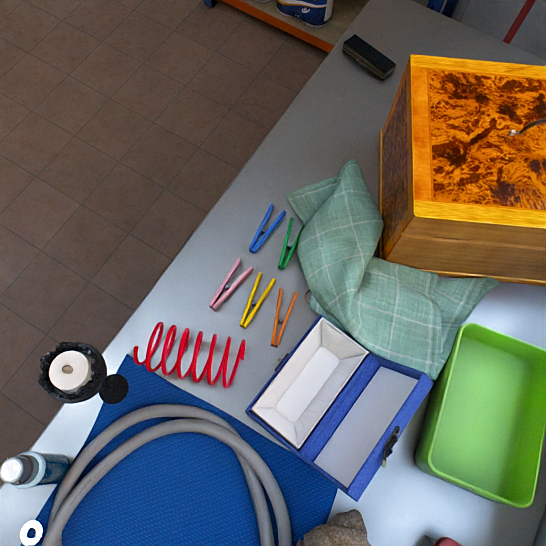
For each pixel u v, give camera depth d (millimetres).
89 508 501
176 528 496
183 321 577
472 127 511
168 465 518
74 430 529
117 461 507
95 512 499
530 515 510
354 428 498
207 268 603
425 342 543
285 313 584
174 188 1614
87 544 489
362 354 541
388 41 751
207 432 509
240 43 1857
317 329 551
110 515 499
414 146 500
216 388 550
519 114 519
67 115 1712
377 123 692
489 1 1662
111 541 490
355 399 526
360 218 588
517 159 498
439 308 566
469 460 525
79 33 1855
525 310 594
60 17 1882
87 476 495
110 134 1687
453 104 522
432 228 491
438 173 489
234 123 1718
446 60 545
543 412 506
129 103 1738
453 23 769
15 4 1902
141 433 517
